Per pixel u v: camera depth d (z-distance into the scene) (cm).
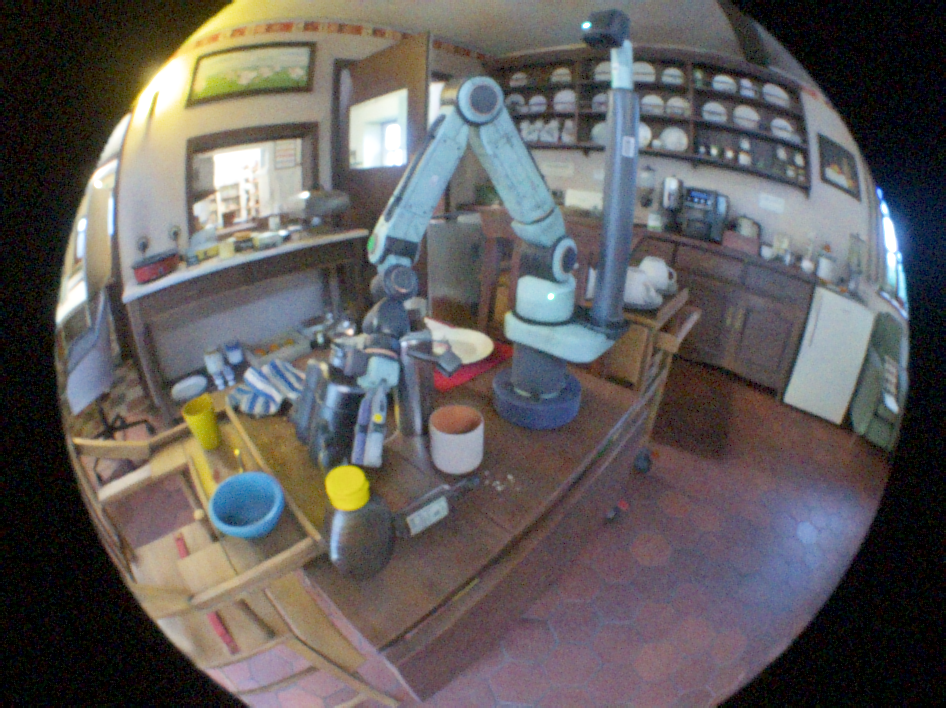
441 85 282.5
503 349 96.4
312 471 55.4
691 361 259.0
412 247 46.7
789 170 184.0
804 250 195.3
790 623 65.1
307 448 60.3
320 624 63.5
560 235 58.7
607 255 57.1
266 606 45.9
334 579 38.3
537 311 62.1
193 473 46.5
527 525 48.9
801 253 201.3
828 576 74.3
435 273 257.4
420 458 60.1
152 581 38.6
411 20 208.1
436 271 256.2
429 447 62.7
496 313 133.5
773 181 198.4
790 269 174.1
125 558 33.6
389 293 44.0
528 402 67.1
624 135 48.2
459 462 55.3
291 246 182.6
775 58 124.4
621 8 159.6
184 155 152.0
